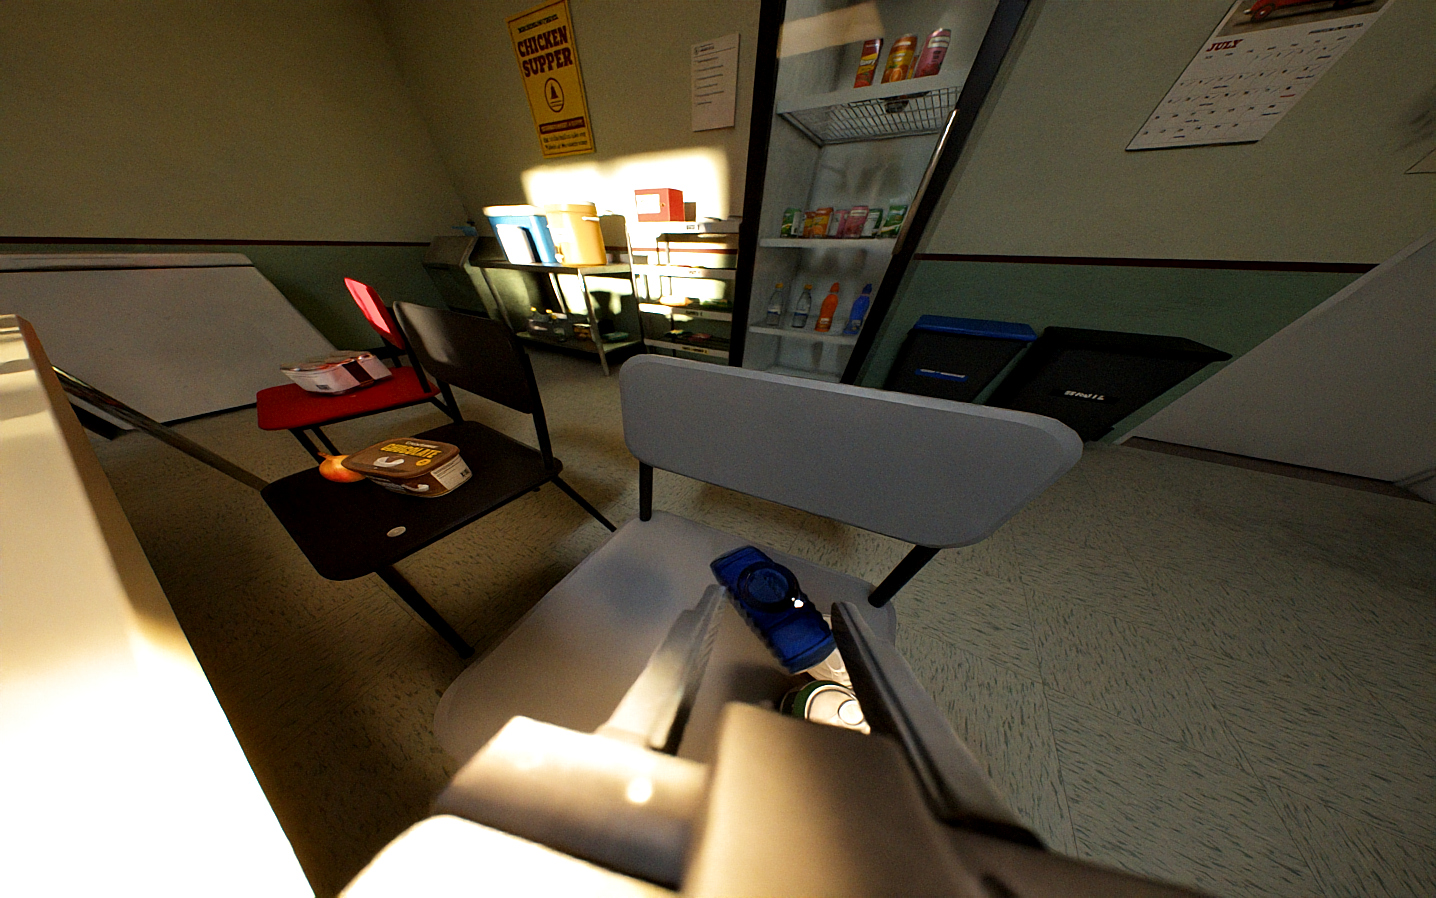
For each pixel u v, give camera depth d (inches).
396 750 22.49
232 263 57.04
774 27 31.35
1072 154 40.90
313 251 76.93
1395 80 30.08
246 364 63.20
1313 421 50.40
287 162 68.92
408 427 61.20
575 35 55.92
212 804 4.16
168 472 48.43
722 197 62.37
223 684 25.63
